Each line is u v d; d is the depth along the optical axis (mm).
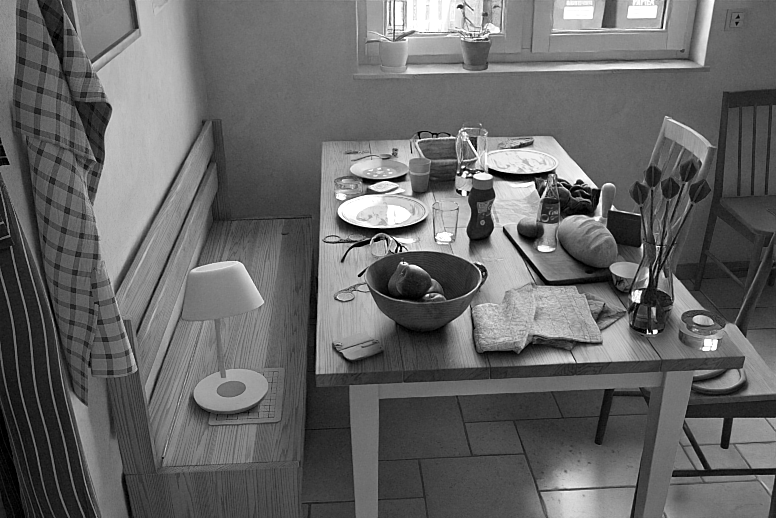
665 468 1863
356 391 1709
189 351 2227
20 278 986
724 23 3127
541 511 2289
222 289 1835
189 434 1891
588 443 2564
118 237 1819
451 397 2798
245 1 2978
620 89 3215
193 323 2369
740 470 2133
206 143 2787
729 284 3562
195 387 2034
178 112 2553
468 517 2269
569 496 2343
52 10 1245
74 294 1348
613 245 1985
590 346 1690
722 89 3243
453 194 2518
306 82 3123
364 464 1800
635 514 1978
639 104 3248
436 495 2352
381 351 1662
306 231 2988
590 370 1642
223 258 2778
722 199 3253
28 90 1217
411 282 1712
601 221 2224
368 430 1757
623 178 3384
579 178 2644
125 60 1932
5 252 967
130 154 1948
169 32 2457
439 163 2570
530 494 2353
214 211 3074
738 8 3099
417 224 2300
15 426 1026
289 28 3030
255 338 2288
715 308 3366
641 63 3247
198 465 1791
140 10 2098
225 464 1794
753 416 2051
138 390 1664
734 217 3155
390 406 2753
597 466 2463
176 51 2555
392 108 3190
